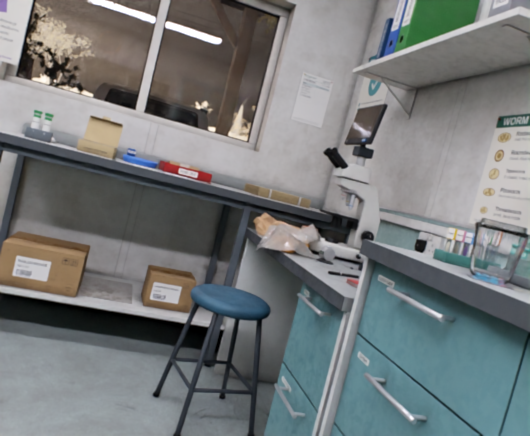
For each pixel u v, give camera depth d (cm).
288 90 309.7
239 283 247.7
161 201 299.1
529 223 158.8
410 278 111.9
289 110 311.3
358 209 222.0
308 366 151.8
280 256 187.2
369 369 119.4
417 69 213.8
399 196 236.4
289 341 170.6
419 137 232.1
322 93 314.8
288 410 158.7
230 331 249.4
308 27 308.2
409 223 219.6
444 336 97.0
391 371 110.9
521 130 171.4
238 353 251.7
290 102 310.9
